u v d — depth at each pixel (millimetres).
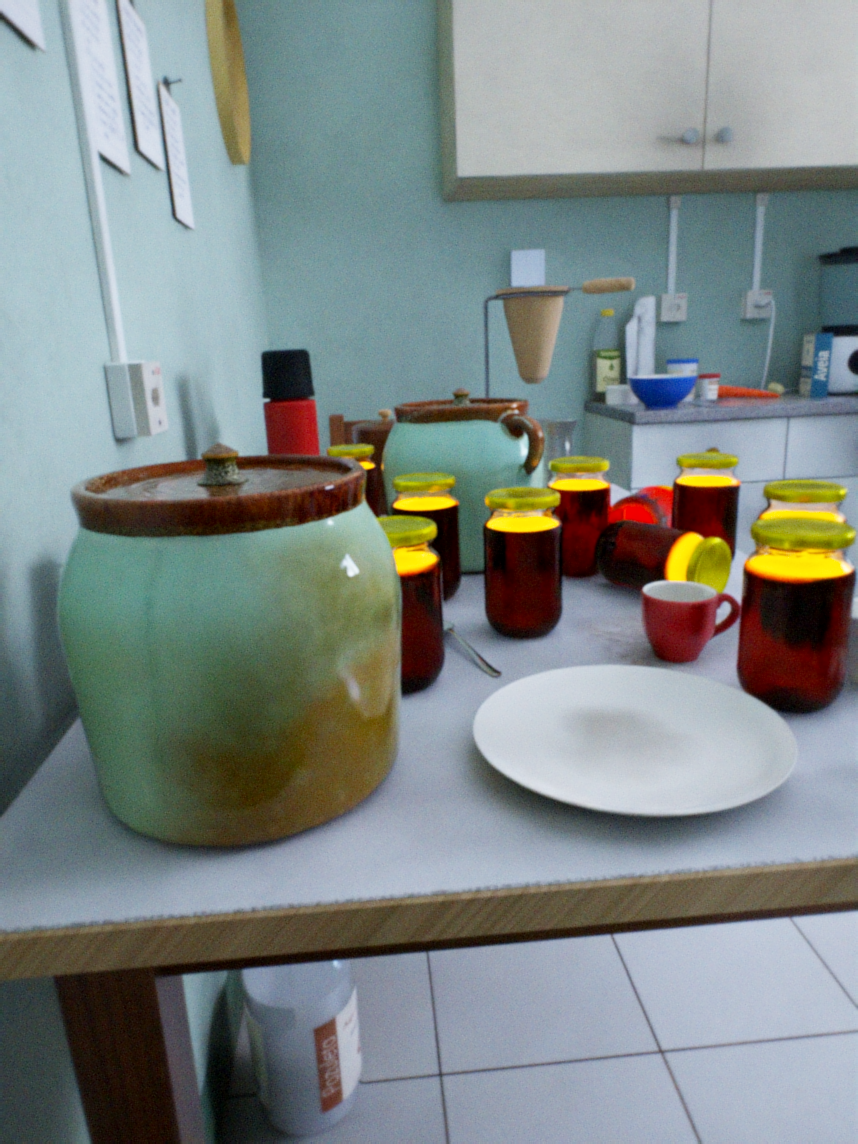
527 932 471
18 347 597
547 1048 1181
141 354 928
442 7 1903
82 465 715
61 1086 592
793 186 2141
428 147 2104
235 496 384
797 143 1884
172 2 1220
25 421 601
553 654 679
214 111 1543
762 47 1821
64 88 729
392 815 454
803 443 1963
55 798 487
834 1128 1044
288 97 2046
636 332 2177
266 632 387
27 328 615
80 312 734
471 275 2201
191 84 1330
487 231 2173
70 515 679
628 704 564
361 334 2220
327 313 2198
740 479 1975
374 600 429
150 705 393
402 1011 1258
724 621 660
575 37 1785
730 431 1940
